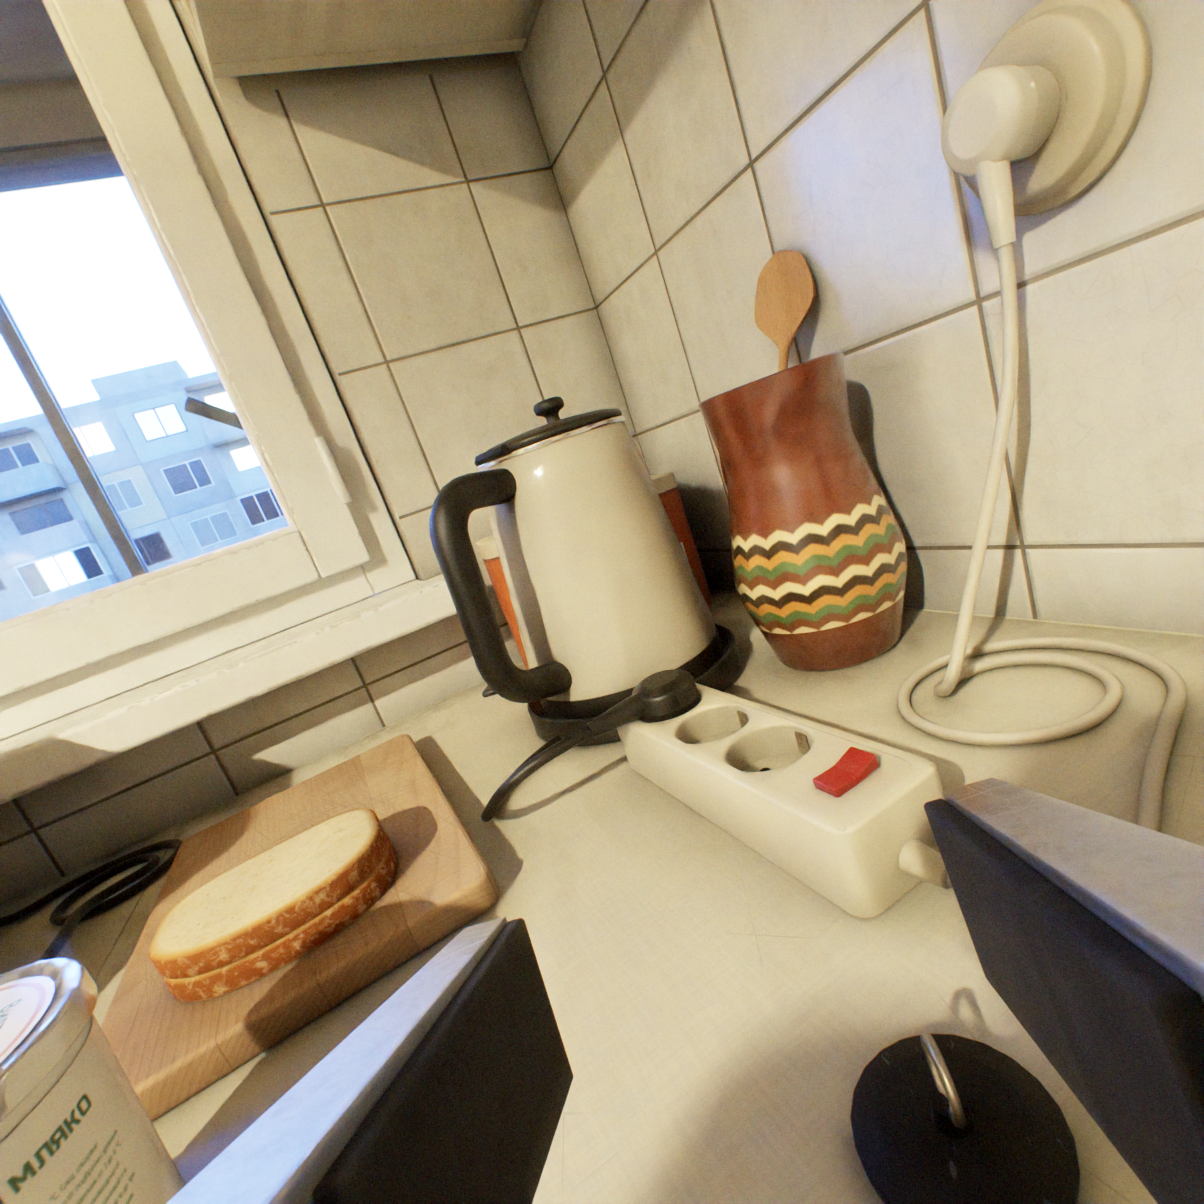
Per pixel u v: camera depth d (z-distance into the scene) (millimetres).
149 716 525
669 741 334
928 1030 189
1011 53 288
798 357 499
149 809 598
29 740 516
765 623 446
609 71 556
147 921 392
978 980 198
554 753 350
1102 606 372
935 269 378
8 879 559
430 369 667
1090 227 306
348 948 295
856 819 227
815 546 402
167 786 603
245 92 578
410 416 663
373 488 700
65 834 573
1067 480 361
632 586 440
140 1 580
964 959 207
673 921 266
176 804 607
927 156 357
